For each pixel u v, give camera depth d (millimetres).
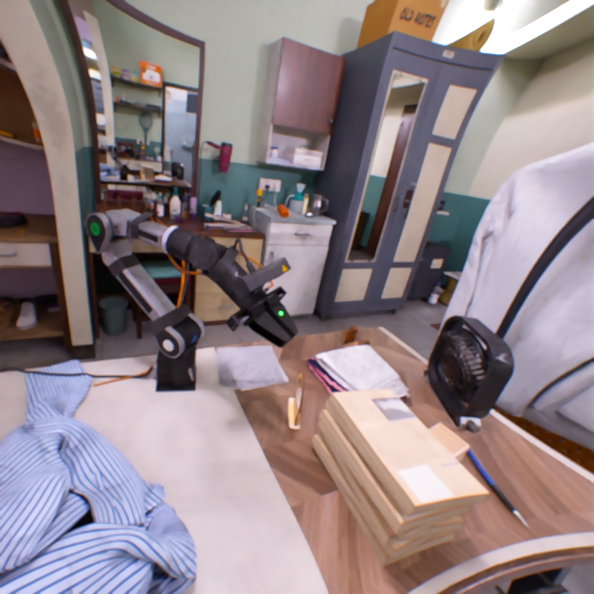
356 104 2149
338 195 2396
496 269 983
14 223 1708
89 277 1907
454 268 3706
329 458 579
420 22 2039
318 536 488
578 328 843
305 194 2608
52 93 1328
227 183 2394
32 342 1951
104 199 2005
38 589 336
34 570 342
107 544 358
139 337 2148
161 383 734
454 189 3364
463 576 493
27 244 1582
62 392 673
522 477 658
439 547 509
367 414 547
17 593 336
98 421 626
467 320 766
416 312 3218
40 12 1404
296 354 934
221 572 434
